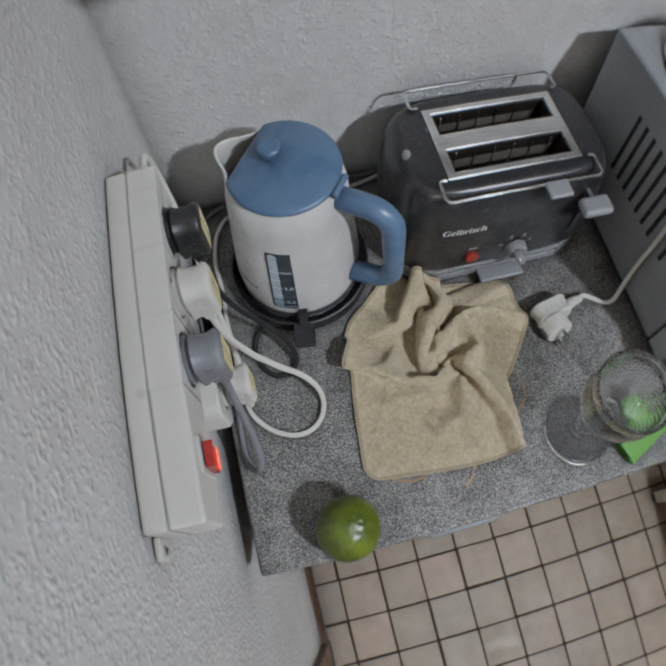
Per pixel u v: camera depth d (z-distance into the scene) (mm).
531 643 1387
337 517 592
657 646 1360
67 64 395
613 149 676
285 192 551
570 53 681
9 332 240
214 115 658
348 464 682
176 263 454
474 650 1389
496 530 1495
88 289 358
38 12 344
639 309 710
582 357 718
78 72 421
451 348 712
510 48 657
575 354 719
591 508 1502
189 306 428
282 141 573
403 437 687
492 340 727
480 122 664
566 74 718
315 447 690
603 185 722
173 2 503
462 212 618
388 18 582
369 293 759
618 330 729
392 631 1416
